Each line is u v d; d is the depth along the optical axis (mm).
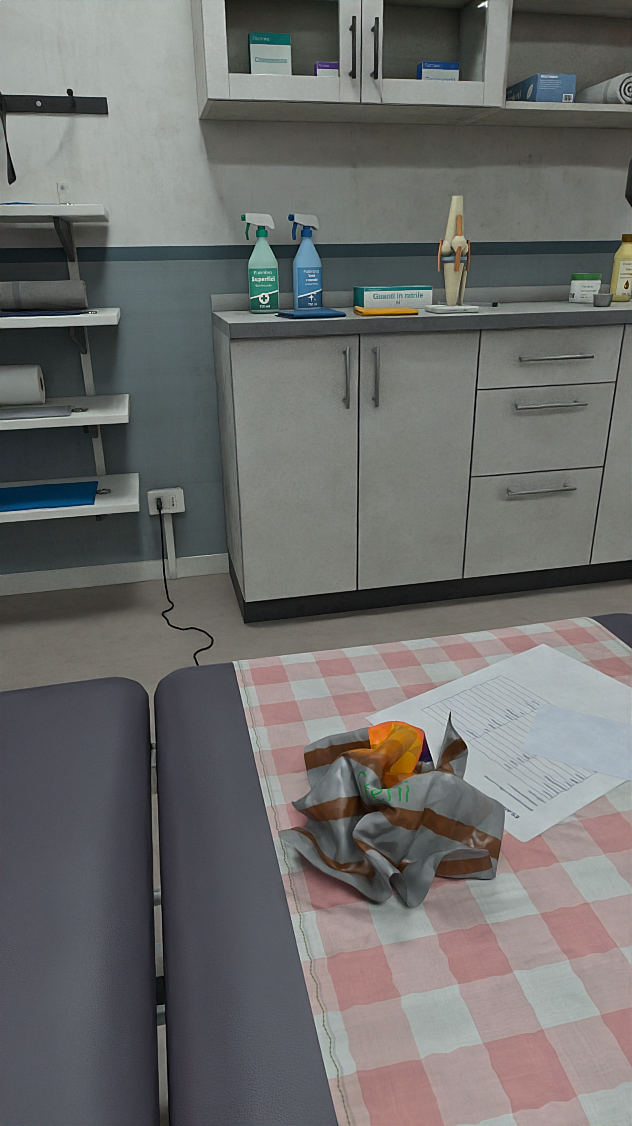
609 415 2197
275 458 2019
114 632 2221
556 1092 419
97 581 2534
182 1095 436
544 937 513
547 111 2039
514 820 618
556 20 2172
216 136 2107
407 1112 410
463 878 562
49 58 1952
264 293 2122
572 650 885
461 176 2297
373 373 1988
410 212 2305
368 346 1956
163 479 2458
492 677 829
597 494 2296
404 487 2139
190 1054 453
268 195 2197
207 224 2190
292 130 2144
